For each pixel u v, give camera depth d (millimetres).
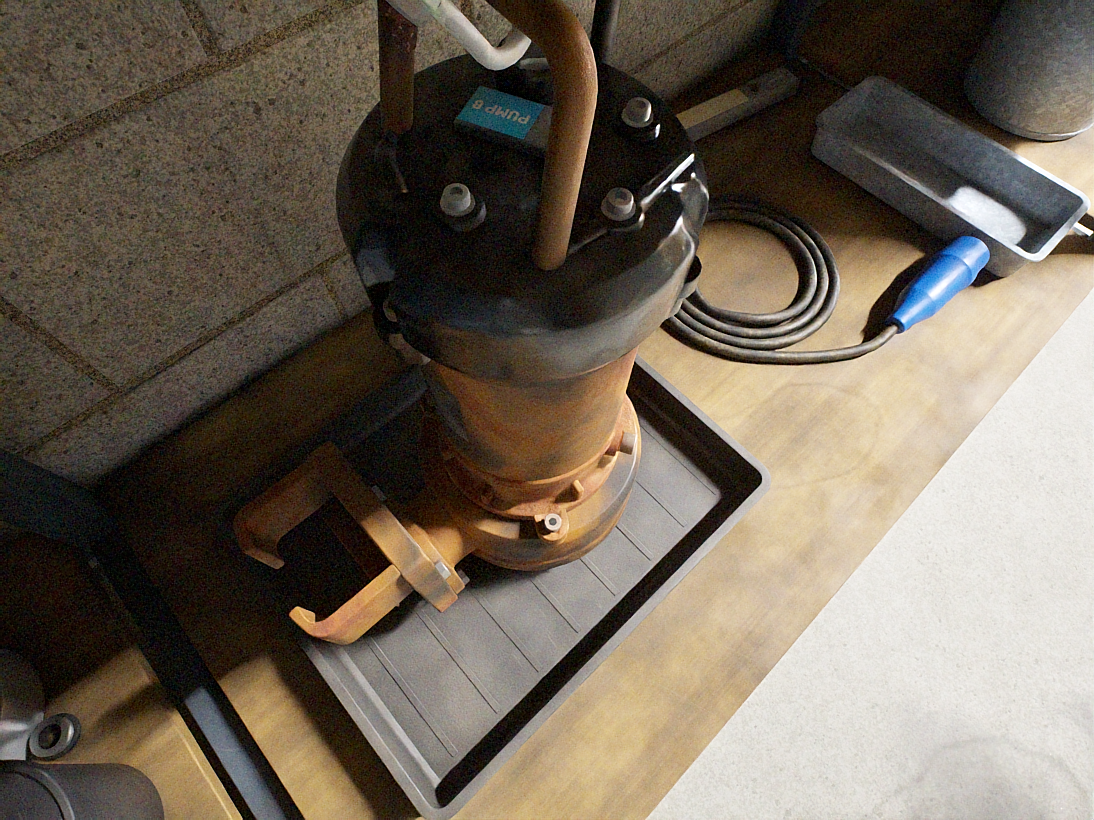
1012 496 780
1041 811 630
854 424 644
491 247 221
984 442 812
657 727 515
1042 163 821
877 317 705
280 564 396
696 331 682
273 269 592
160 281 516
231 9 413
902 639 701
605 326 229
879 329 697
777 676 681
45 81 370
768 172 803
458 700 517
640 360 626
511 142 241
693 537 583
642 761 504
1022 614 716
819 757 647
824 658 690
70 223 435
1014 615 715
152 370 577
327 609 547
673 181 238
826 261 728
